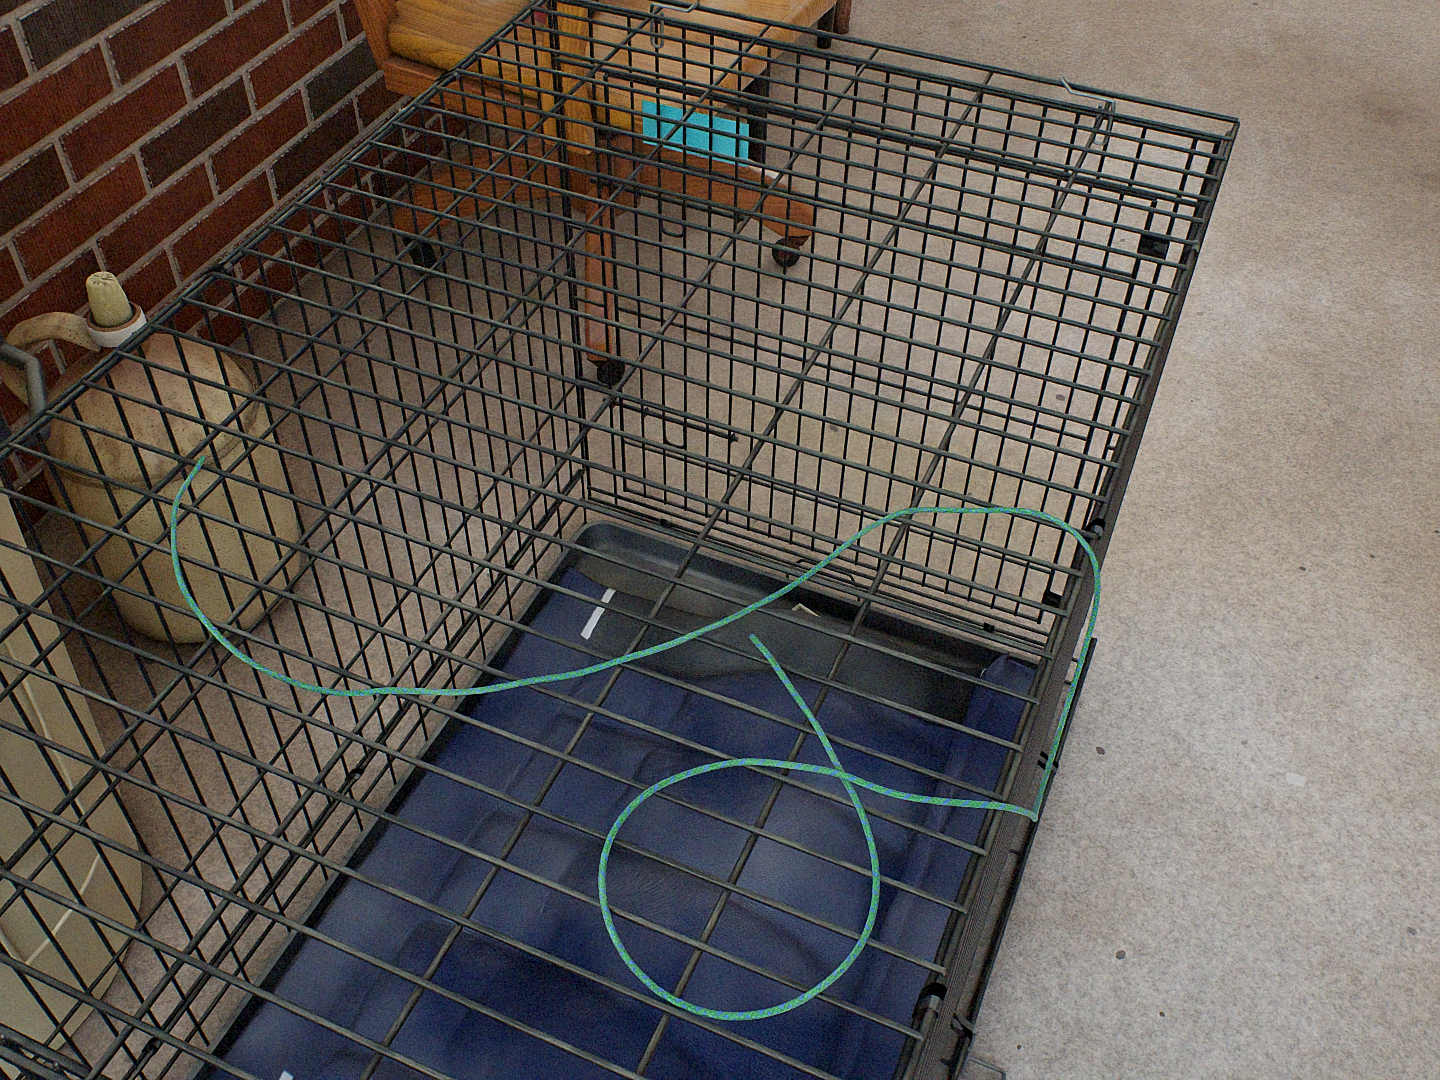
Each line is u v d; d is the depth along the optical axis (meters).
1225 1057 1.276
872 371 1.969
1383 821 1.456
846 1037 1.113
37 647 0.897
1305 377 1.970
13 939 1.129
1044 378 0.854
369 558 1.704
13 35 1.483
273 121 1.922
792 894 1.215
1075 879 1.404
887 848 1.267
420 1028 1.214
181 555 0.740
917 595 1.671
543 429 1.874
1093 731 1.533
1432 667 1.602
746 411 1.905
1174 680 1.585
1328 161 2.382
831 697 1.383
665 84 1.256
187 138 1.775
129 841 1.350
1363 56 2.652
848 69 2.592
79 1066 0.561
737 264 0.934
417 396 1.919
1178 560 1.717
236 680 1.569
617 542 1.704
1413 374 1.978
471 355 0.868
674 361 1.980
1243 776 1.494
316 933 0.588
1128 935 1.361
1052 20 2.743
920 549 1.725
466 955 1.265
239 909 1.370
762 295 2.093
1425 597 1.678
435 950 1.265
